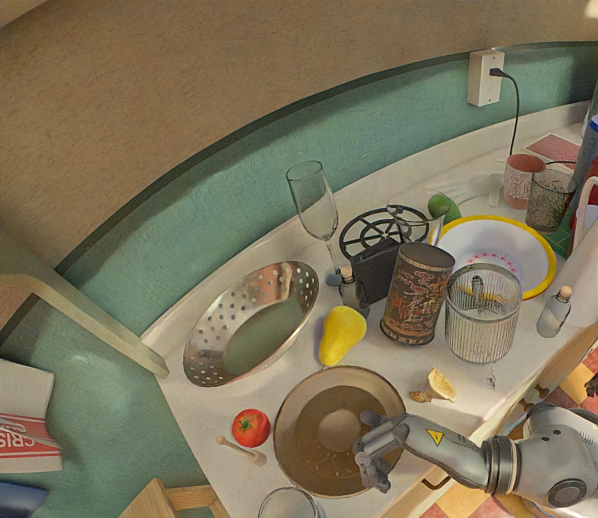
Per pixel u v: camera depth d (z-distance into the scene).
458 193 0.610
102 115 0.197
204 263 0.472
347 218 0.587
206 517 1.086
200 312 0.513
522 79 0.533
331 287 0.547
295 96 0.341
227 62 0.243
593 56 0.547
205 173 0.354
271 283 0.558
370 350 0.507
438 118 0.529
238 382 0.501
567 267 0.442
